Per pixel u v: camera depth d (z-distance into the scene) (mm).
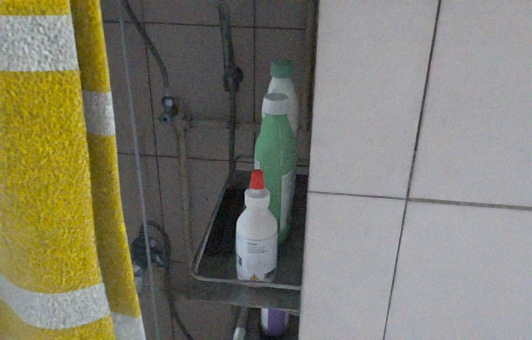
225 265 685
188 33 1168
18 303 313
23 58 245
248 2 1120
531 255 515
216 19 1145
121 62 1220
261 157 660
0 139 261
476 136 465
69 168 276
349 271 553
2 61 244
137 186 1378
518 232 505
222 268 679
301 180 892
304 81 1147
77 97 260
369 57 444
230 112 1200
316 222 529
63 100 259
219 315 1557
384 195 504
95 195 317
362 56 444
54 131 264
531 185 481
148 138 1306
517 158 470
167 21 1161
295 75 1182
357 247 537
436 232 516
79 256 300
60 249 293
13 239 288
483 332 568
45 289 301
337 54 446
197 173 1336
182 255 1468
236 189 855
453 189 493
